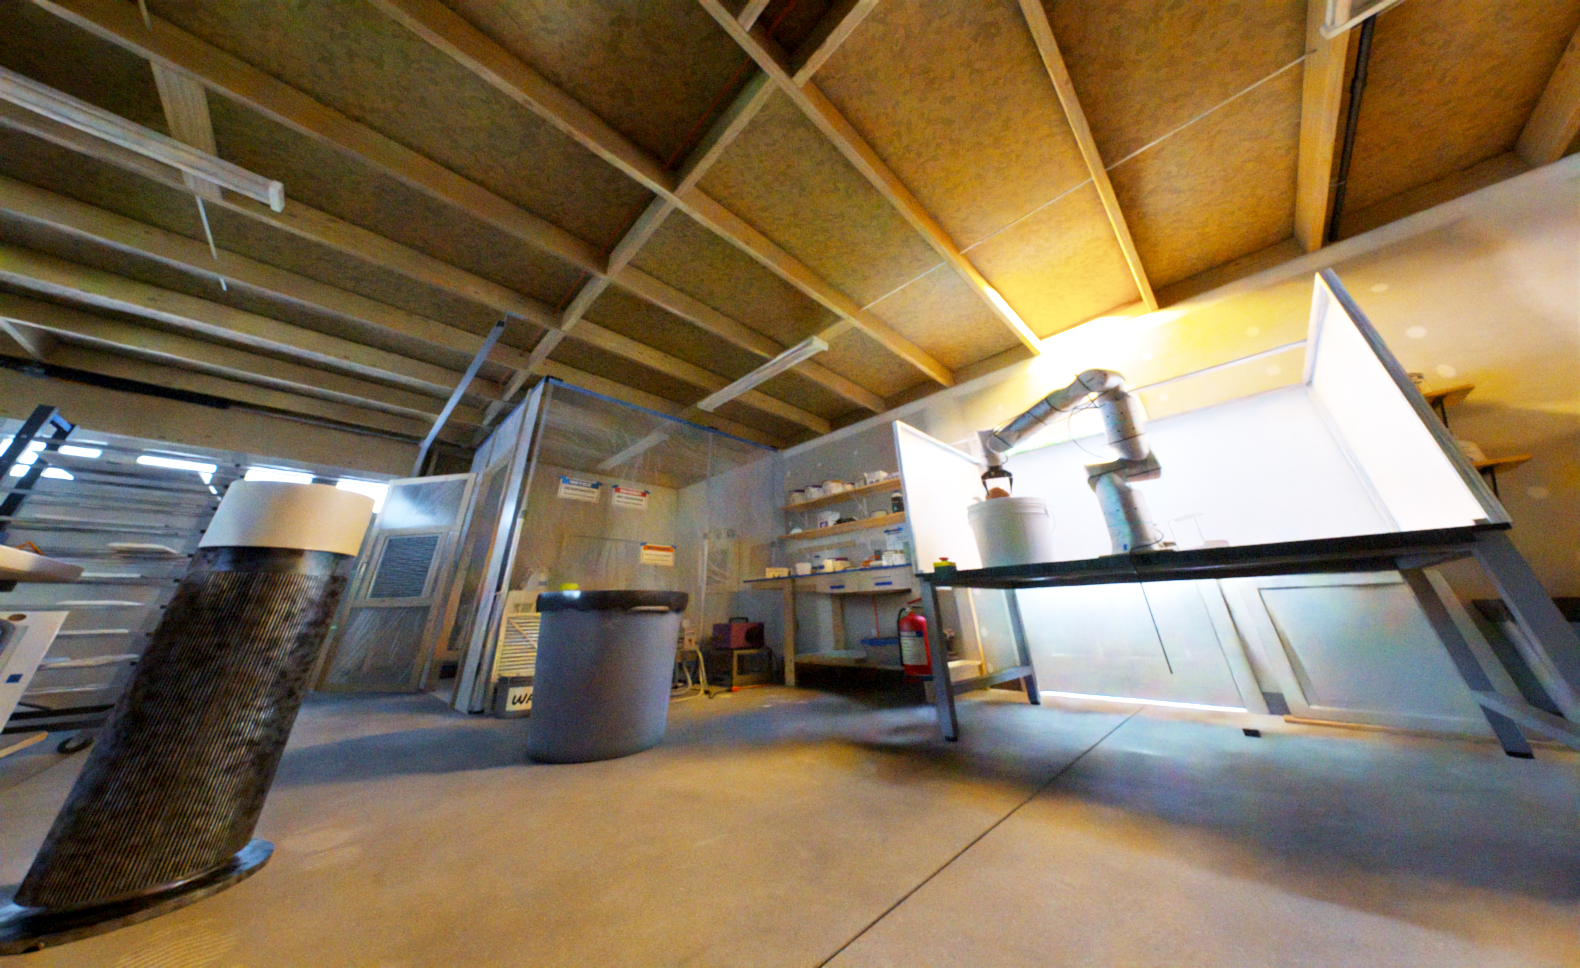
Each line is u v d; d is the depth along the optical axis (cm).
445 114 159.8
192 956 62.3
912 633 222.4
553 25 136.6
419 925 67.6
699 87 153.5
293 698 93.0
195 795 78.5
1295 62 144.2
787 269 219.6
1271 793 107.5
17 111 146.7
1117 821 95.3
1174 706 202.9
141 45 127.9
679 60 145.9
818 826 96.2
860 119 164.6
